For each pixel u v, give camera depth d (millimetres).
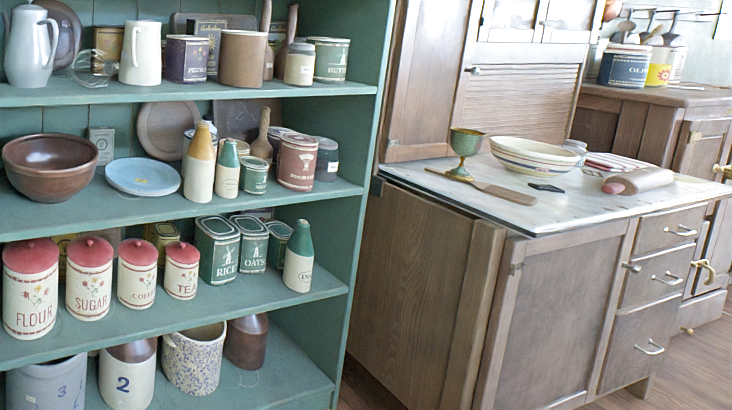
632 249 1081
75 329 963
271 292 1116
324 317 1233
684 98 1296
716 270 1538
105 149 1191
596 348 1097
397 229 1131
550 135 1435
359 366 1365
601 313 1084
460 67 1213
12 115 1142
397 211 1131
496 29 1232
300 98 1328
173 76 1017
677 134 1332
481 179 1118
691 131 1307
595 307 1070
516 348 984
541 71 1371
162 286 1124
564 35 1337
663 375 1373
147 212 927
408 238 1102
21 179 894
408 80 1162
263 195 1037
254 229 1189
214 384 1154
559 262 984
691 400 1284
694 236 1170
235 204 984
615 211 954
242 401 1133
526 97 1367
